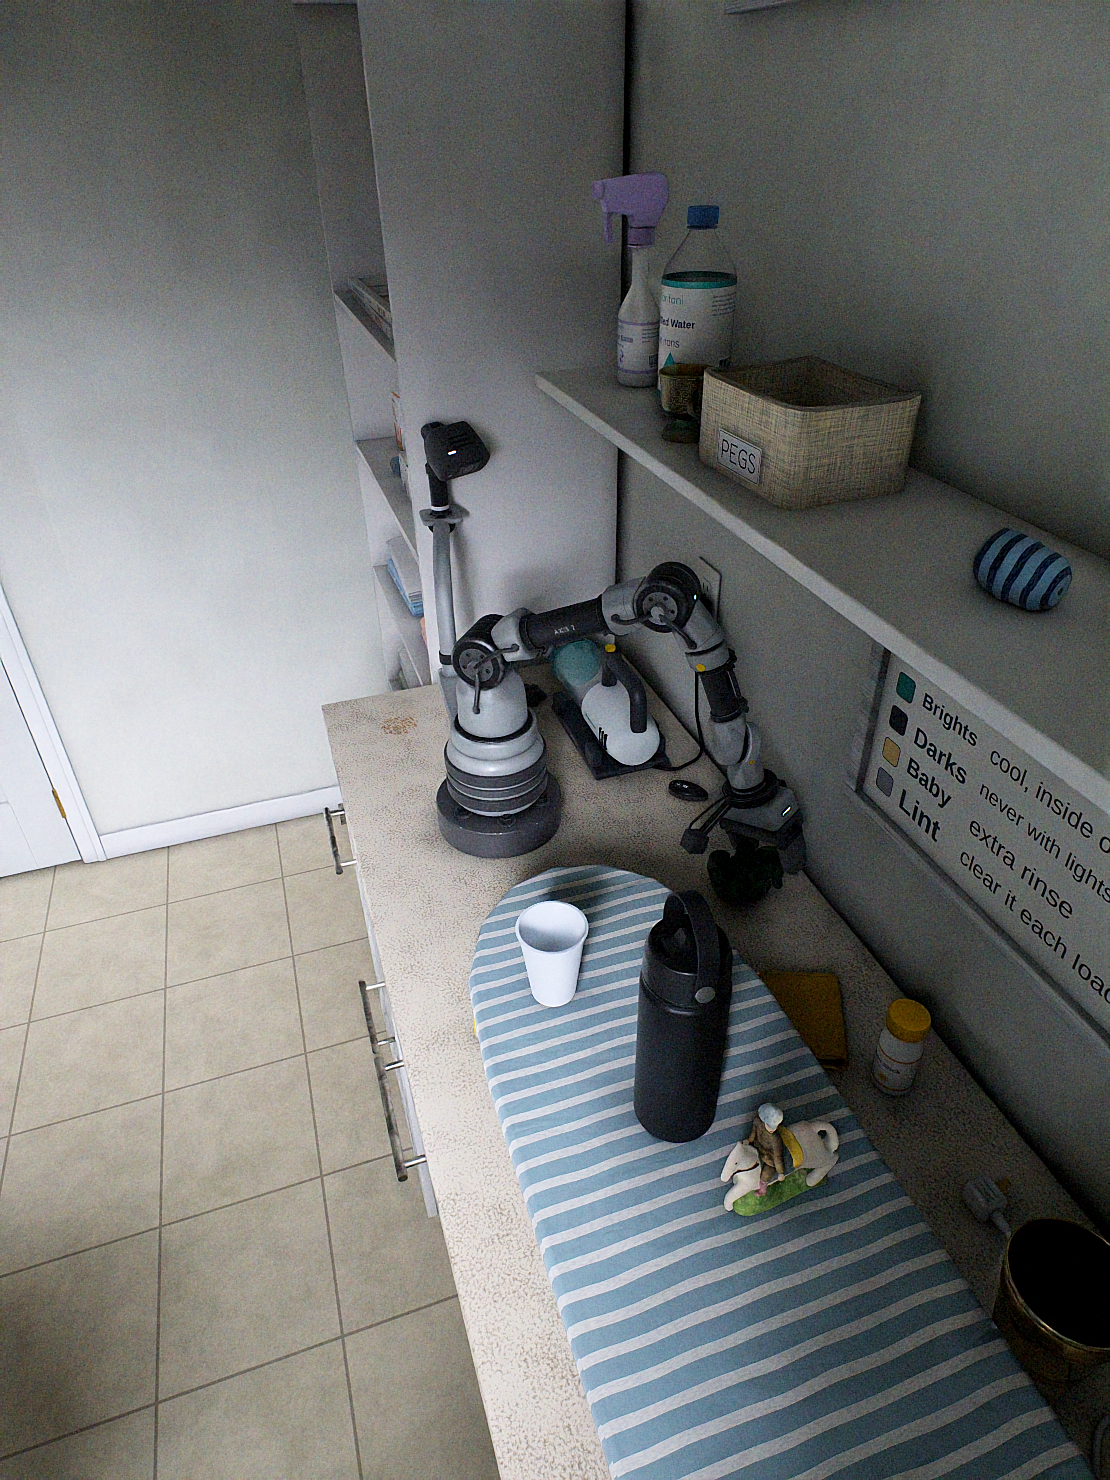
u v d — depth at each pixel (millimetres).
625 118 1332
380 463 2022
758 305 1097
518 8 1201
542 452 1530
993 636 608
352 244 1956
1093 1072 824
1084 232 671
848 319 944
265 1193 1806
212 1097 1986
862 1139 793
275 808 2727
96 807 2552
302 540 2343
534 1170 776
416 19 1173
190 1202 1795
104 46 1730
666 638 1563
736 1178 714
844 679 1078
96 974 2281
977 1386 639
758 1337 667
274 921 2418
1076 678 561
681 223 1236
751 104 1032
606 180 1053
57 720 2386
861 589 671
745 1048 872
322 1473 1431
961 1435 616
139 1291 1660
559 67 1250
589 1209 748
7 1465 1449
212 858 2630
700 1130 789
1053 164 685
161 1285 1668
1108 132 639
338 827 2732
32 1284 1674
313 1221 1758
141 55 1753
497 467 1519
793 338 1042
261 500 2259
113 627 2306
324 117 1824
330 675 2568
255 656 2468
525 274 1375
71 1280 1678
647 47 1231
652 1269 708
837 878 1181
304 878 2552
